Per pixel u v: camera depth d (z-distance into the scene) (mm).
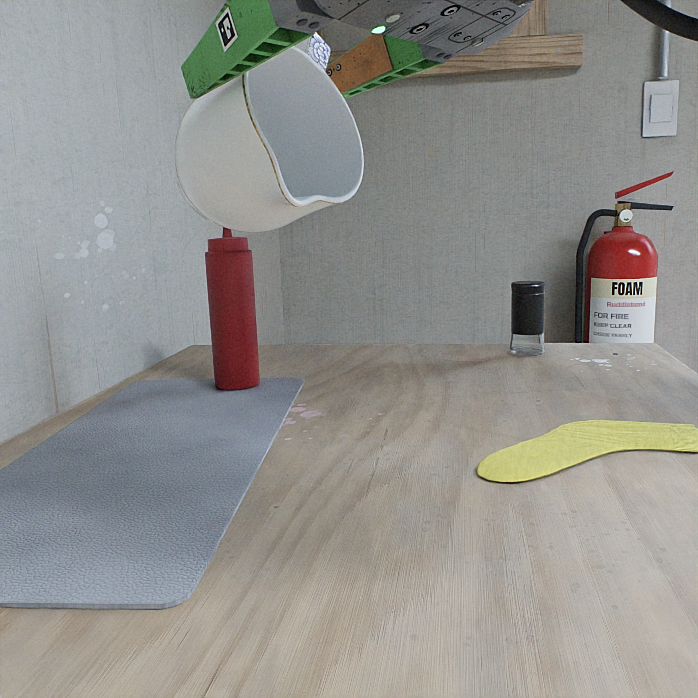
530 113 1521
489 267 1604
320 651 327
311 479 538
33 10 712
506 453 564
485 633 336
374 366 917
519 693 293
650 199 1518
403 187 1598
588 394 746
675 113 1466
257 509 487
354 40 1547
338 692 298
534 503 480
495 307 1621
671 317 1563
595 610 351
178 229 1079
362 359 962
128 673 315
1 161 663
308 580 390
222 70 291
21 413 693
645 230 1533
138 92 946
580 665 309
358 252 1645
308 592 378
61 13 762
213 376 894
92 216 828
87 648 335
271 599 373
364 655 323
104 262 856
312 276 1675
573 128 1513
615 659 312
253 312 804
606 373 834
